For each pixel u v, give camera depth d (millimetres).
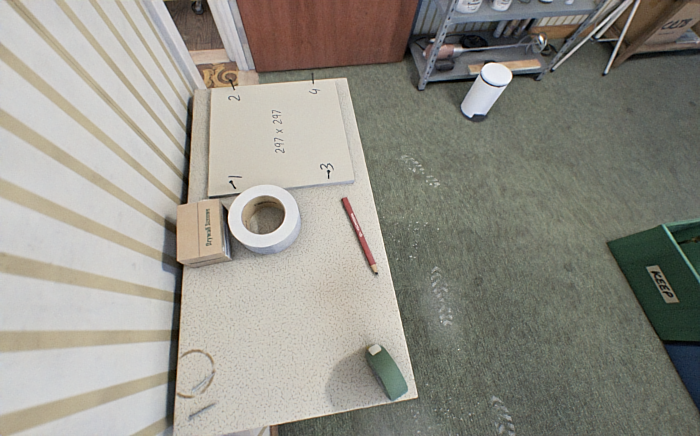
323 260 502
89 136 342
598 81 1923
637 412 1157
